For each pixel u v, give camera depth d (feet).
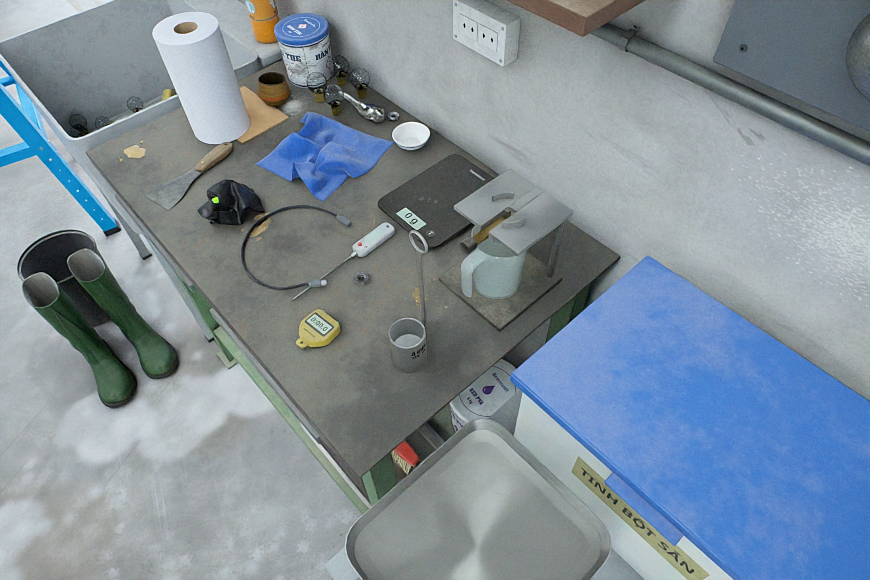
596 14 1.935
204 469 5.649
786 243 2.641
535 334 4.841
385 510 2.251
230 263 3.549
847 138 2.141
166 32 3.711
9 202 7.977
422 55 3.904
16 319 6.782
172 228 3.738
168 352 6.294
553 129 3.359
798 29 2.067
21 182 8.218
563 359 2.614
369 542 2.187
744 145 2.533
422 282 2.709
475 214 2.974
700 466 2.307
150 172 4.070
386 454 2.801
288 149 4.053
